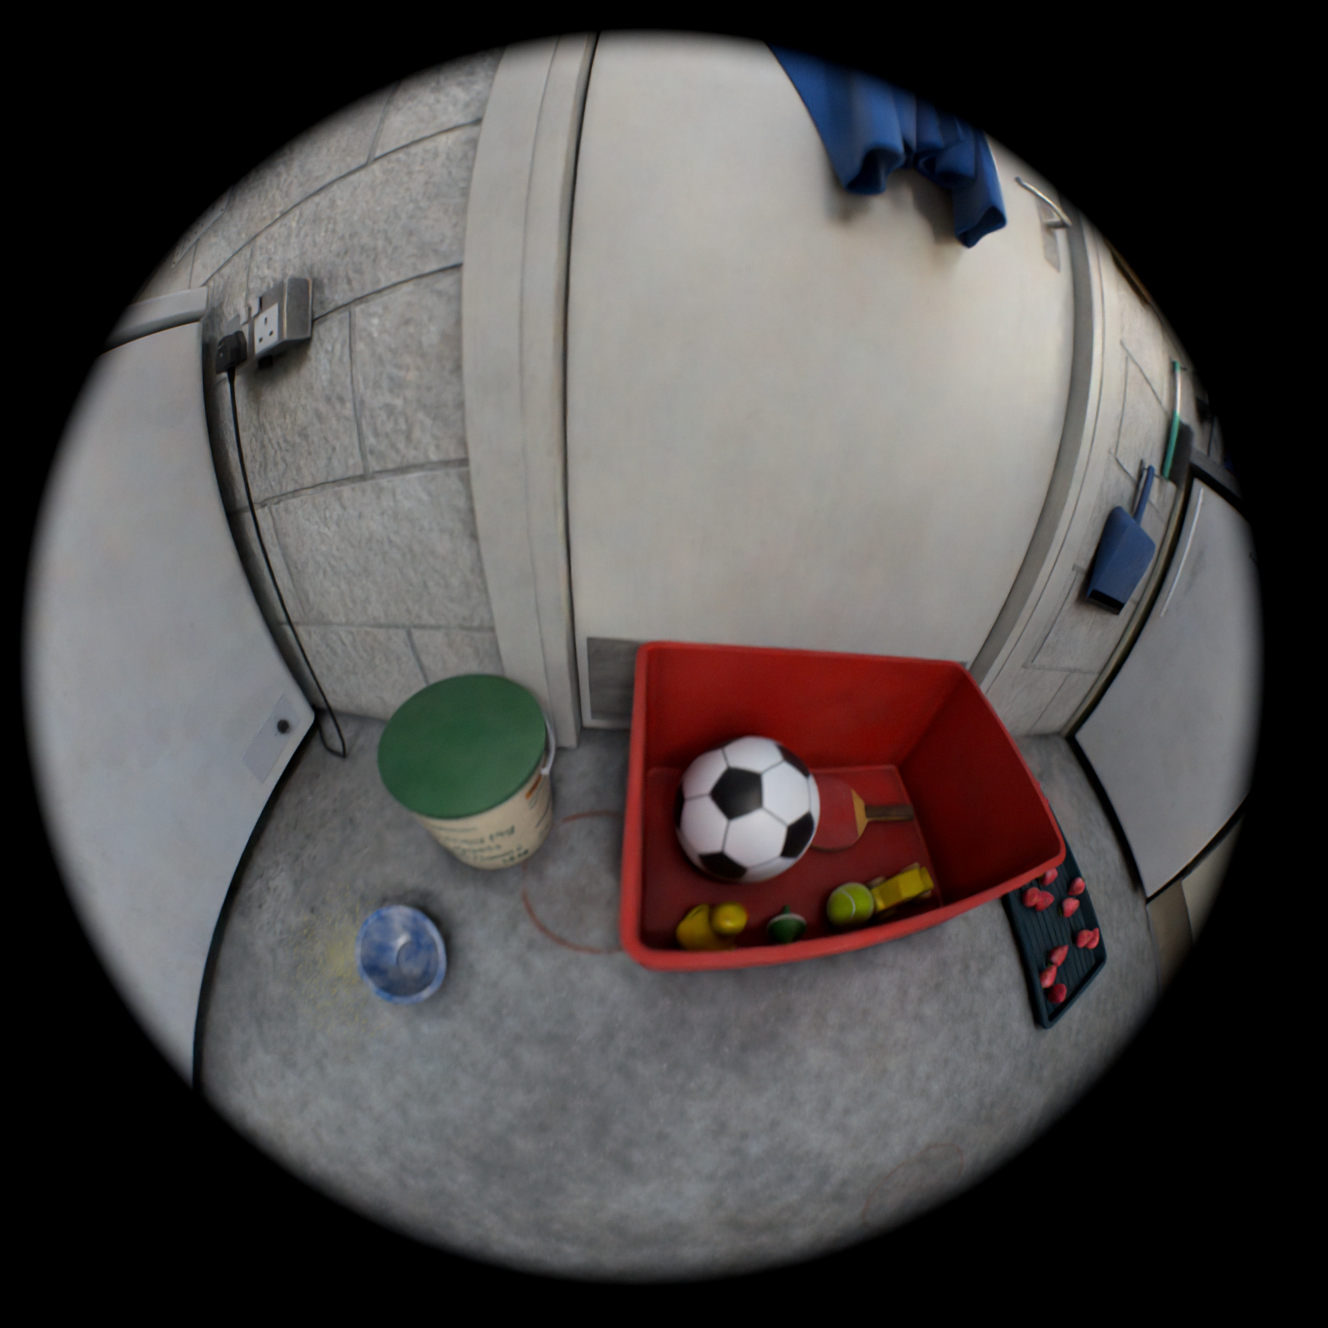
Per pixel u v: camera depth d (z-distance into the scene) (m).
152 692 0.203
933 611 0.490
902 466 0.366
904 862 0.464
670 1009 0.333
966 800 0.415
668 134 0.128
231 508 0.353
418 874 0.436
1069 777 0.536
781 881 0.463
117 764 0.124
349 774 0.542
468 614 0.490
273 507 0.368
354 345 0.257
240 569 0.367
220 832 0.297
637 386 0.340
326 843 0.435
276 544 0.406
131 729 0.158
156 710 0.208
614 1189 0.123
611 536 0.451
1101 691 0.525
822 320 0.273
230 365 0.169
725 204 0.195
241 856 0.358
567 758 0.623
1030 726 0.630
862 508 0.407
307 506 0.375
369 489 0.372
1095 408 0.189
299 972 0.262
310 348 0.240
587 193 0.189
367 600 0.475
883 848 0.488
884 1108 0.172
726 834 0.376
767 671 0.491
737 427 0.363
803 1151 0.150
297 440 0.314
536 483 0.370
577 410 0.357
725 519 0.432
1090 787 0.496
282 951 0.274
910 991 0.305
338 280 0.192
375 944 0.318
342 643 0.528
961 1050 0.200
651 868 0.481
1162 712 0.276
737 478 0.400
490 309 0.247
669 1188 0.126
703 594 0.497
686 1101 0.233
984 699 0.415
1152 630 0.320
